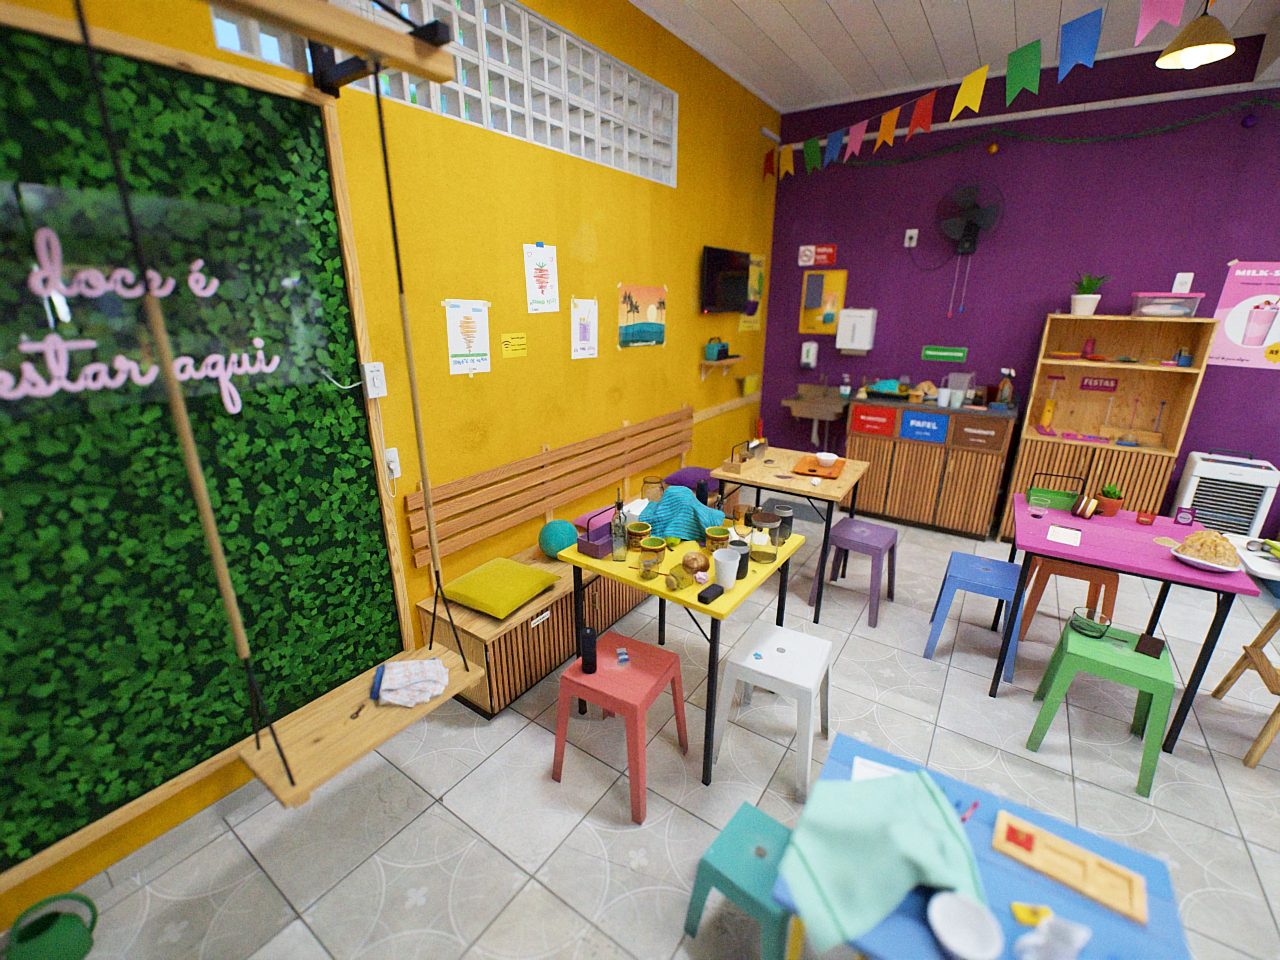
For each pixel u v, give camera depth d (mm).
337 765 1401
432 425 2199
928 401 3900
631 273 3095
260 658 1796
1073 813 1824
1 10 1097
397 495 2126
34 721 1354
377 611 2122
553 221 2534
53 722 1385
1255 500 3013
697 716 2260
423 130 1938
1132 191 3298
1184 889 1576
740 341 4458
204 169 1441
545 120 2421
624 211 2944
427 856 1680
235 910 1518
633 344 3236
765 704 2328
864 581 3349
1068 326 3638
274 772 1377
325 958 1409
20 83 1148
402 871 1634
